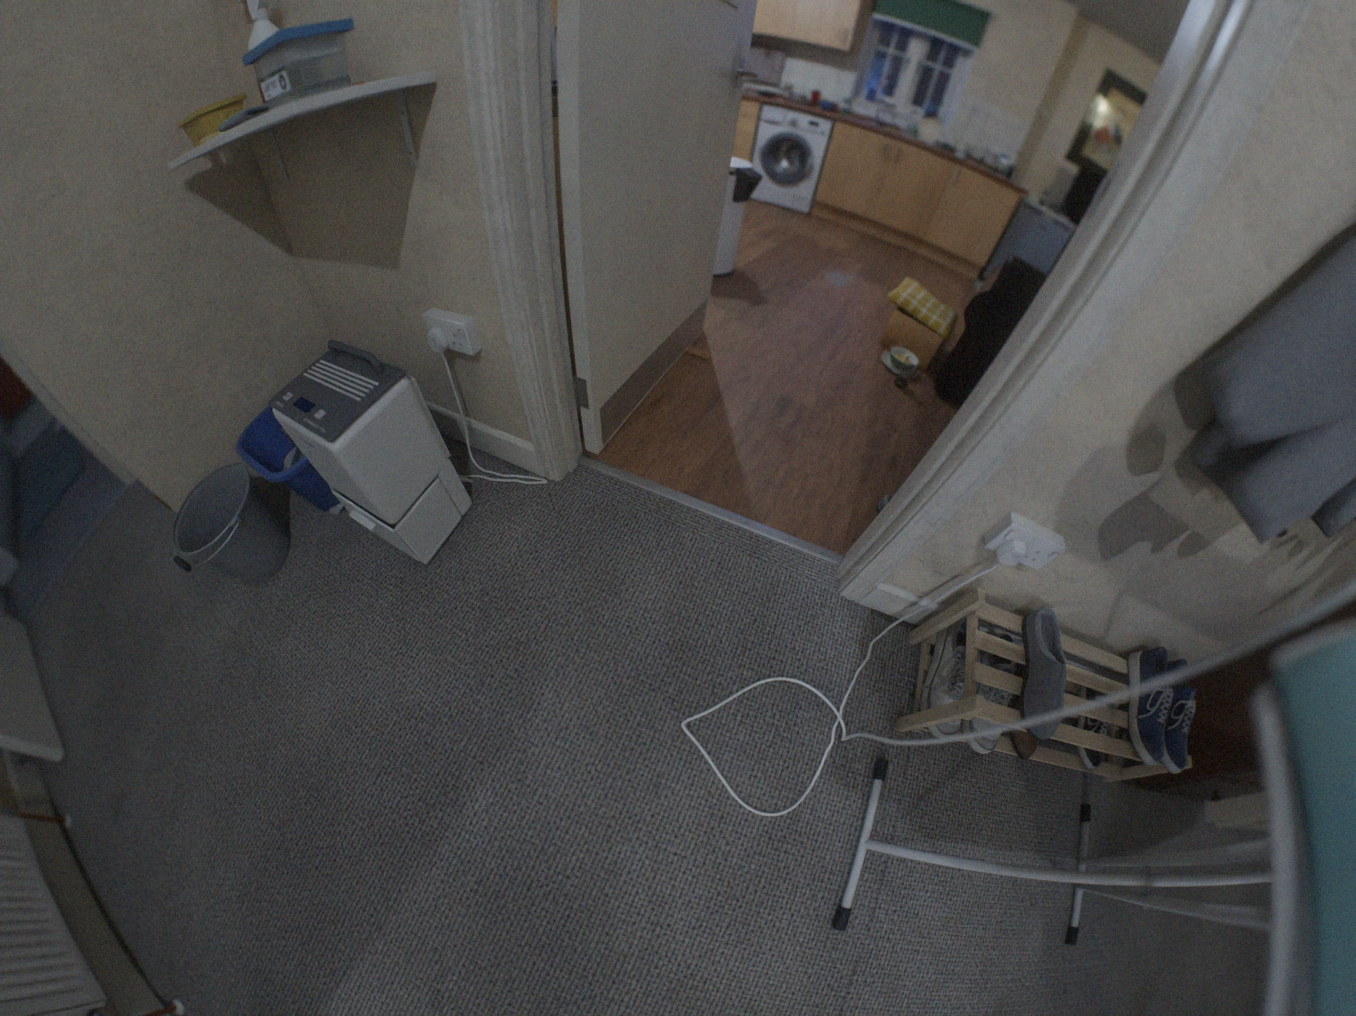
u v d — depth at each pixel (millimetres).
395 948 447
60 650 453
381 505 735
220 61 320
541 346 814
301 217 685
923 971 514
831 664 940
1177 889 508
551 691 831
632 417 1341
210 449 760
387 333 937
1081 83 1670
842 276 2324
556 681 845
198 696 603
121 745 434
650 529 1104
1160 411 386
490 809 665
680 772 767
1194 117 151
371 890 506
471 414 1084
